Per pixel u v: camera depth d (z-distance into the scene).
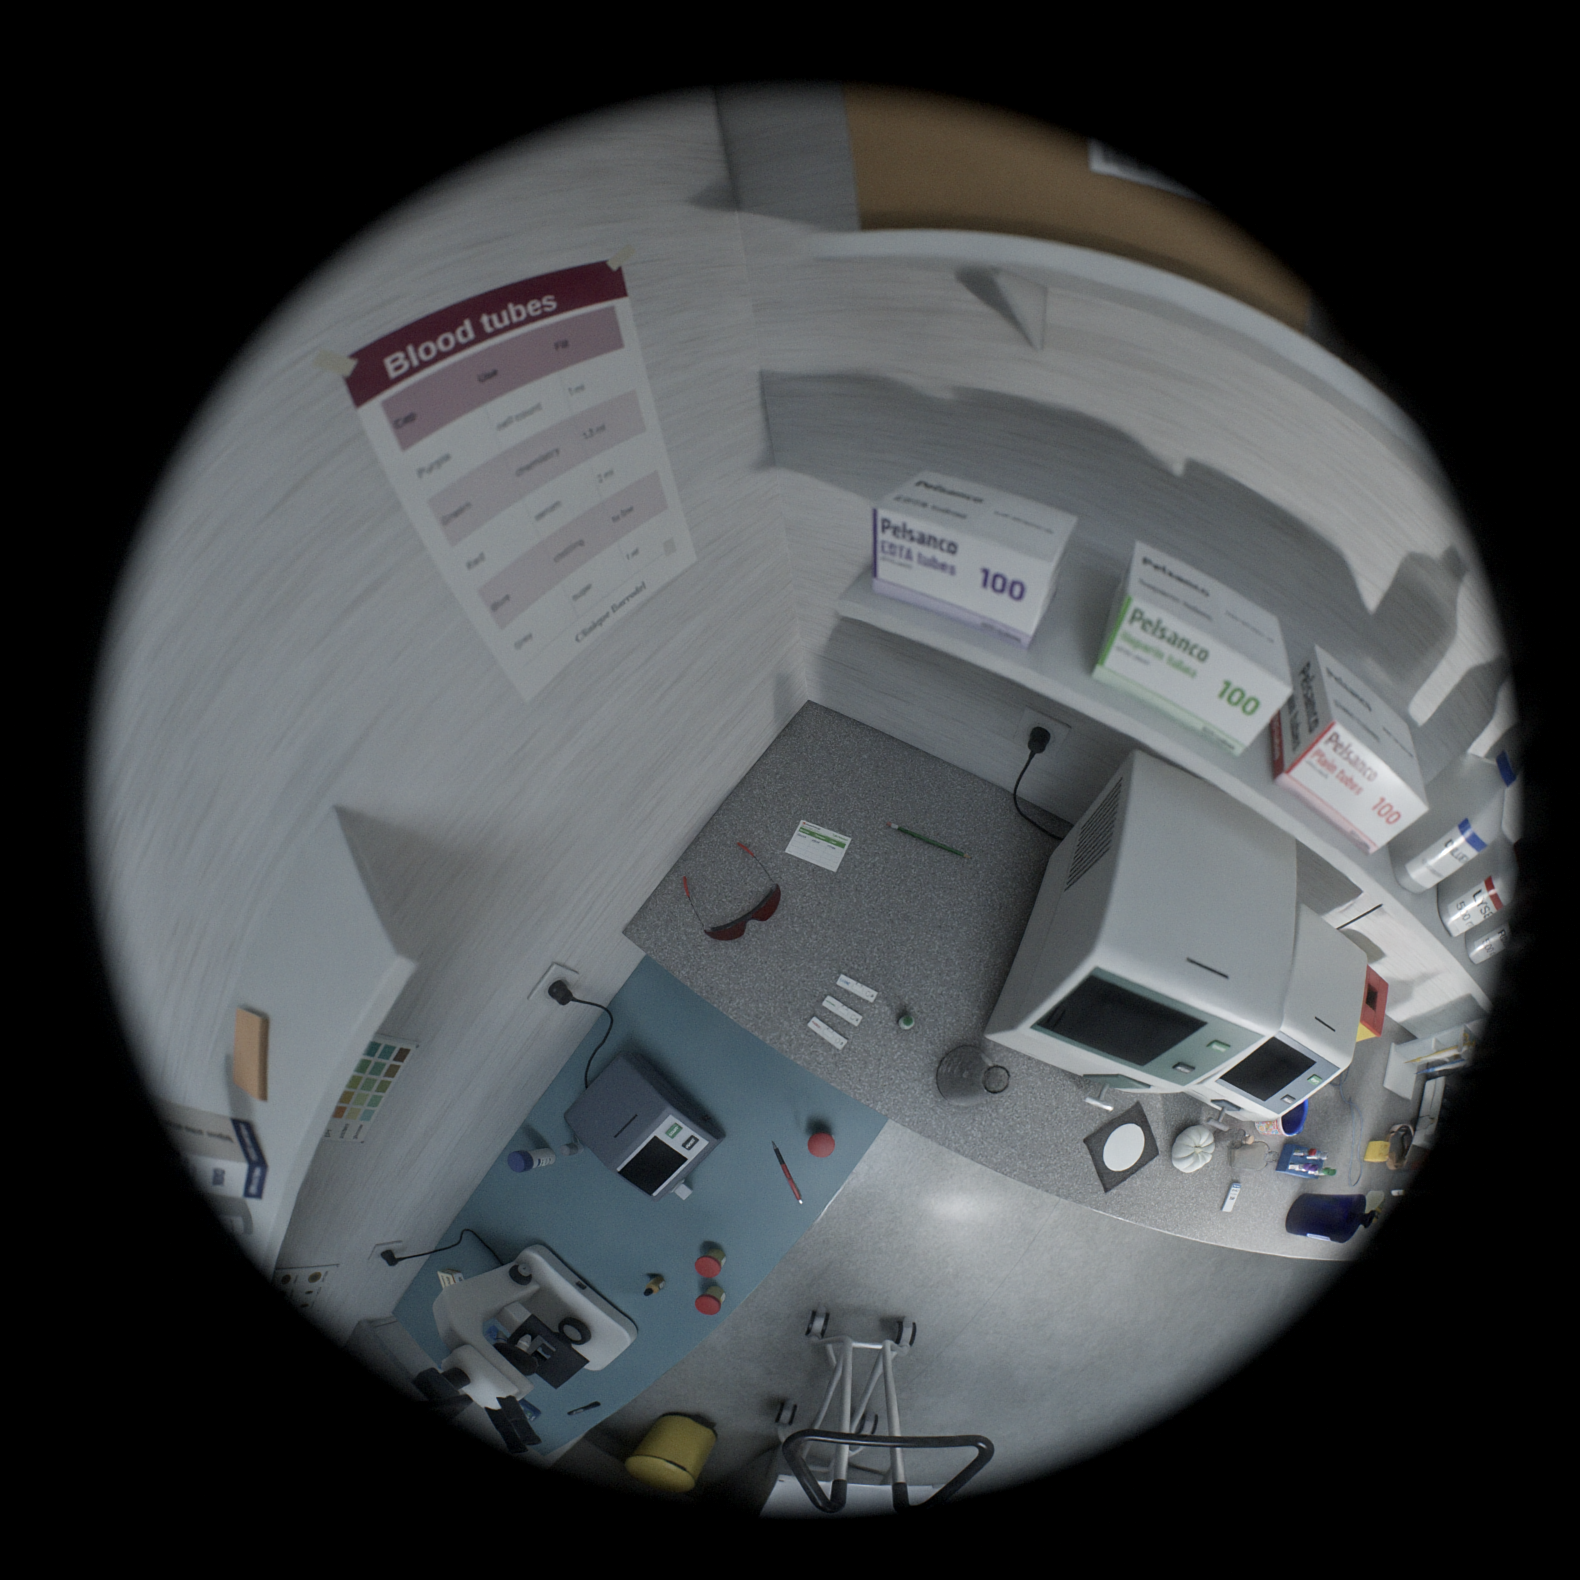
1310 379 0.086
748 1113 0.775
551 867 0.620
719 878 0.883
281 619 0.198
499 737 0.462
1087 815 0.653
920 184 0.113
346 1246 0.308
